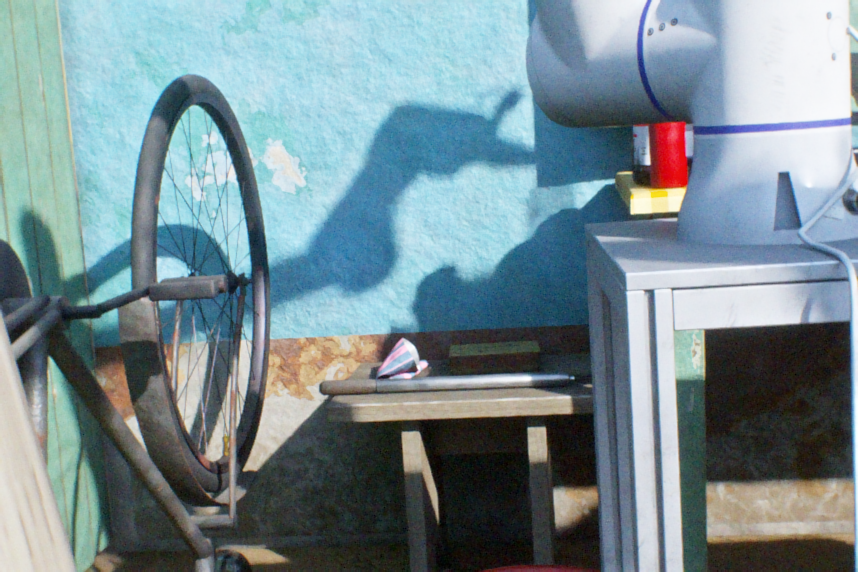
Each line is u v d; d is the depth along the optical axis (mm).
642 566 1099
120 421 1585
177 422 1806
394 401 2110
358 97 2430
